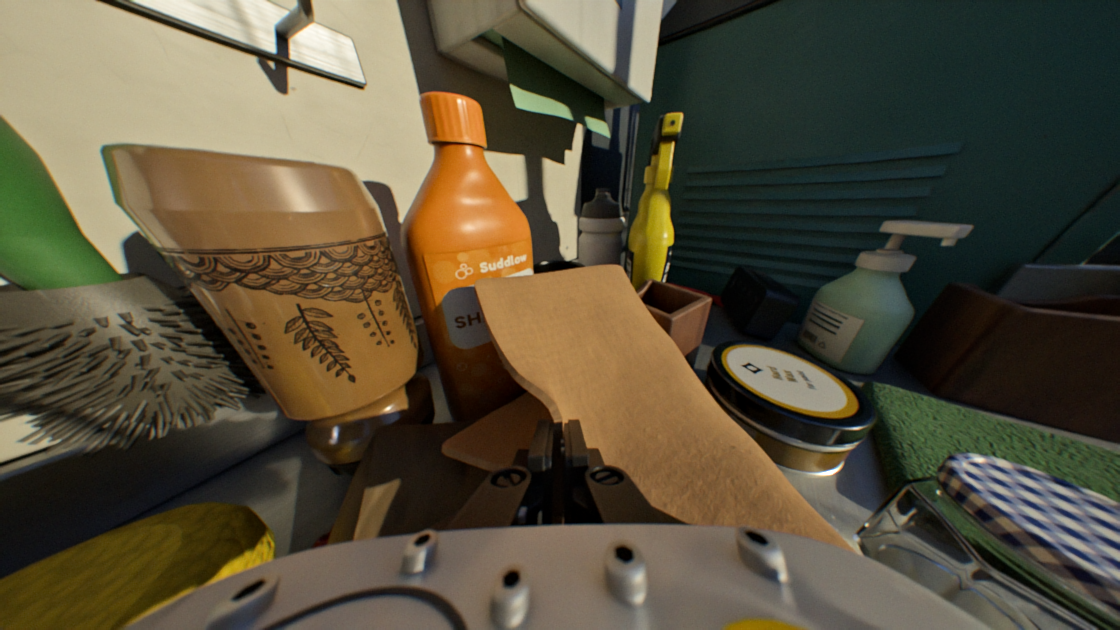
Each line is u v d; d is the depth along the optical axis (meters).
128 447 0.137
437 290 0.165
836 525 0.165
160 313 0.133
